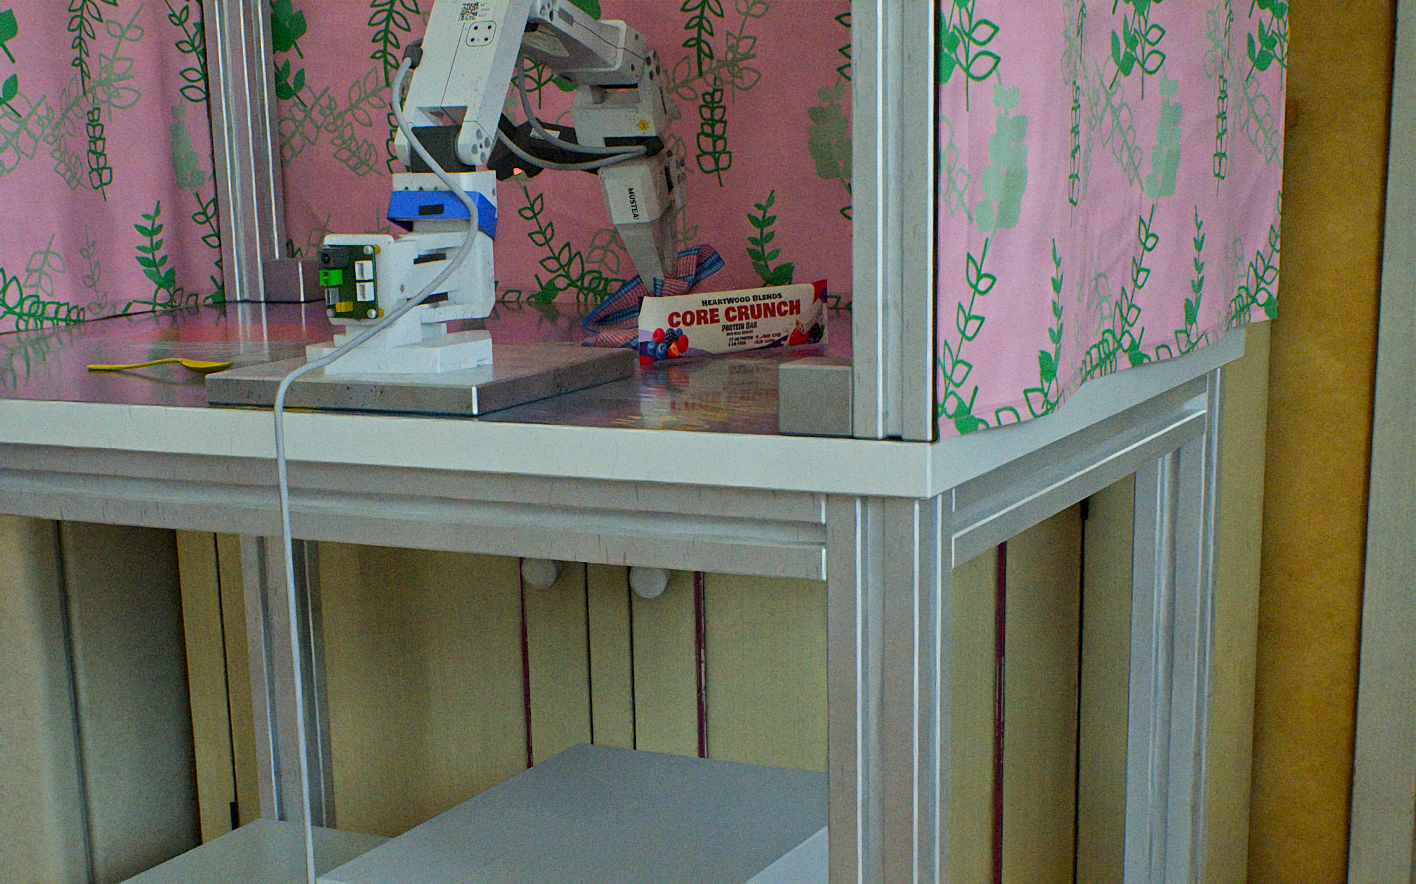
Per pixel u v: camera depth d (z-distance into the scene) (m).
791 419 1.127
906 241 1.074
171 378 1.436
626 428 1.172
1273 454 2.127
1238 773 2.144
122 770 2.237
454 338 1.320
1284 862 2.221
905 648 1.138
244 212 1.934
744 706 1.963
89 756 2.194
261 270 1.942
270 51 1.923
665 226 1.564
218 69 1.910
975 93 1.081
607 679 2.011
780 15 1.712
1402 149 1.999
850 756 1.168
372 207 1.931
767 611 1.930
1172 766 1.646
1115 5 1.261
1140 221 1.334
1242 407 2.012
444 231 1.339
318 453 1.267
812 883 1.545
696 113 1.778
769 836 1.541
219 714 2.225
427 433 1.229
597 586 1.992
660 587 1.930
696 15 1.758
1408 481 2.067
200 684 2.226
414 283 1.293
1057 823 1.849
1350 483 2.102
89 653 2.177
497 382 1.242
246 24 1.892
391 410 1.252
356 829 2.192
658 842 1.535
